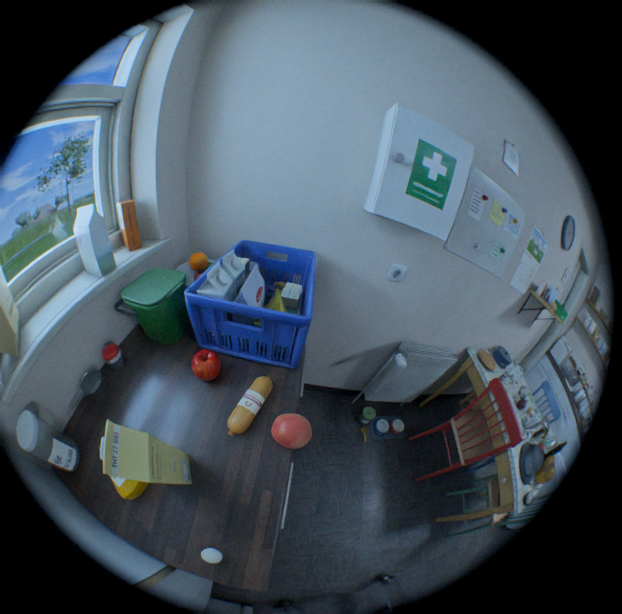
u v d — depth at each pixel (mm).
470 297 711
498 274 586
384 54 176
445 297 743
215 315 413
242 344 465
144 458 134
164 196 506
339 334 981
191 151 508
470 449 573
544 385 451
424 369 909
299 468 898
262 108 405
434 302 772
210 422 347
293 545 468
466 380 1160
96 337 345
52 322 187
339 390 1338
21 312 125
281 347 479
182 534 128
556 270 383
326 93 348
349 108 374
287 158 520
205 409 368
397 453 976
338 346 1039
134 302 360
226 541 143
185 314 524
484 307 723
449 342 915
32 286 169
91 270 328
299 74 305
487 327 797
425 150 331
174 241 652
